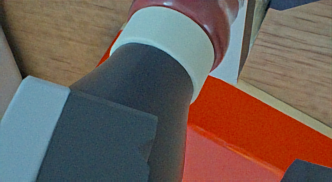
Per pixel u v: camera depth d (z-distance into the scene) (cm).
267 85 22.9
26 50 28.6
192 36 10.3
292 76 21.9
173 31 10.2
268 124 22.5
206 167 23.3
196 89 10.5
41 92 5.6
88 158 5.1
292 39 20.5
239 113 22.4
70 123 5.4
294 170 6.3
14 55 29.5
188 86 10.2
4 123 5.1
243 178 22.7
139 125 5.7
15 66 28.0
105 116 5.7
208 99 22.4
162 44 10.0
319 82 21.5
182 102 9.8
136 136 5.6
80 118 5.5
